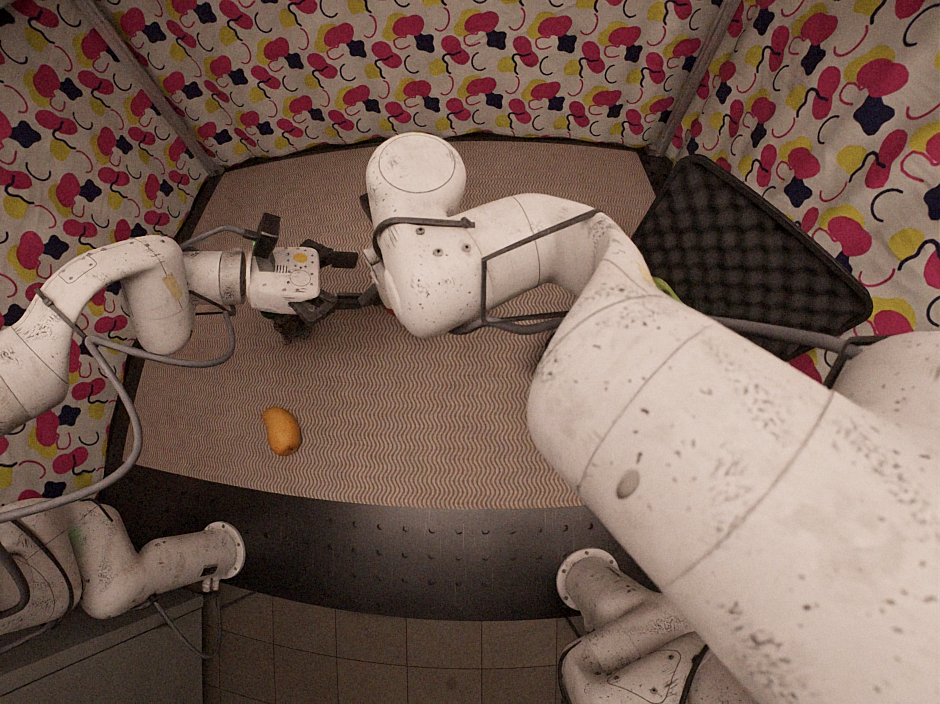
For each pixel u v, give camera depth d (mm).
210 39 562
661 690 163
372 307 732
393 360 686
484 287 204
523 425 632
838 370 102
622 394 86
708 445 66
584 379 97
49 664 426
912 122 238
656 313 96
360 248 795
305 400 658
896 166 268
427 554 548
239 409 651
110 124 557
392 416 644
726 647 53
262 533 556
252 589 512
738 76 537
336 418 643
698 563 60
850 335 381
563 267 225
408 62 730
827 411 55
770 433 58
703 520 62
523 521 567
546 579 525
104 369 197
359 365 684
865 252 343
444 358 685
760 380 68
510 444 620
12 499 364
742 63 512
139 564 316
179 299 295
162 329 287
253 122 824
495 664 1075
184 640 326
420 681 1047
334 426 637
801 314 404
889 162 277
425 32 638
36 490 415
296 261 428
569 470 103
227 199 905
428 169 208
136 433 201
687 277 541
